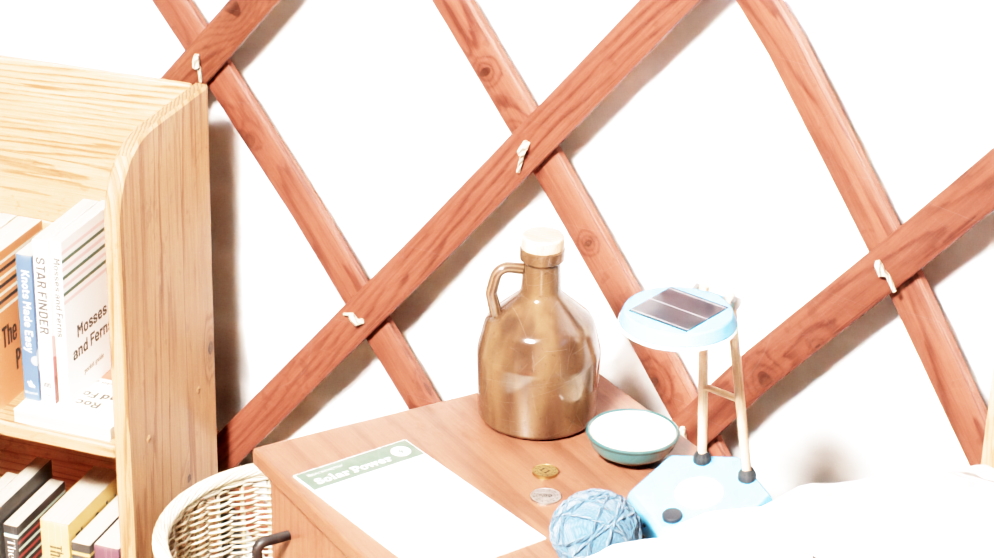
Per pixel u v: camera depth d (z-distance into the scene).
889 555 1.764
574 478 2.227
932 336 2.235
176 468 2.703
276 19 2.666
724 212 2.410
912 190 2.256
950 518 1.818
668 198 2.449
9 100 2.700
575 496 2.075
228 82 2.678
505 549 2.110
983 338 2.242
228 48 2.644
